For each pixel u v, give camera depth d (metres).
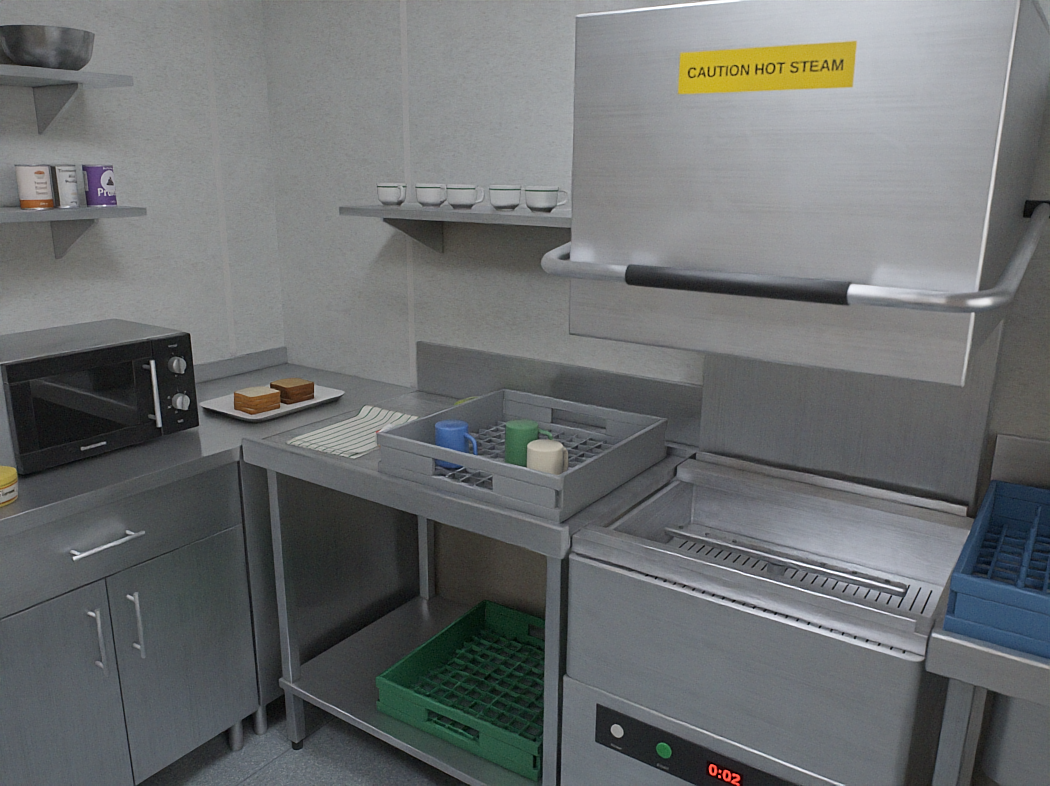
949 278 1.135
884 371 1.208
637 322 1.418
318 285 2.875
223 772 2.305
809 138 1.198
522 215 1.990
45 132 2.231
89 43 2.104
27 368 1.856
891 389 1.795
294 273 2.931
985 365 1.682
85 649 1.900
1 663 1.748
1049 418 1.721
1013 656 1.200
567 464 1.882
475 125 2.369
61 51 2.040
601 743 1.674
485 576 2.723
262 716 2.443
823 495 1.846
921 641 1.296
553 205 2.058
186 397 2.163
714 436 2.053
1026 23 1.108
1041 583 1.430
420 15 2.395
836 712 1.377
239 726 2.375
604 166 1.390
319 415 2.405
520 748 1.964
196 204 2.664
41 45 2.014
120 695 1.993
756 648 1.435
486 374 2.502
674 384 2.158
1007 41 1.040
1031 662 1.187
